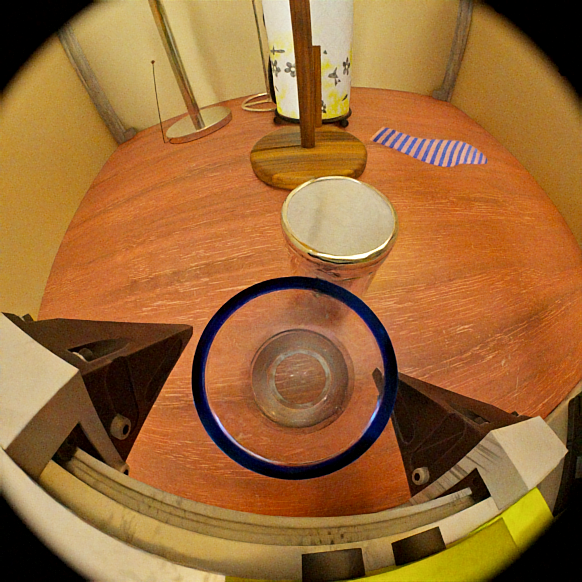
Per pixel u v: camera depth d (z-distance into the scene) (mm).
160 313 198
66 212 293
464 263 190
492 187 239
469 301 173
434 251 199
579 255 172
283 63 210
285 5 118
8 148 107
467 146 288
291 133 275
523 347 144
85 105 266
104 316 203
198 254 222
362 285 133
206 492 127
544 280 168
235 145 313
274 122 332
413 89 423
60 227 280
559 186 193
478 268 186
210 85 394
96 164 367
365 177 251
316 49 163
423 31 233
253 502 123
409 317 175
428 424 56
